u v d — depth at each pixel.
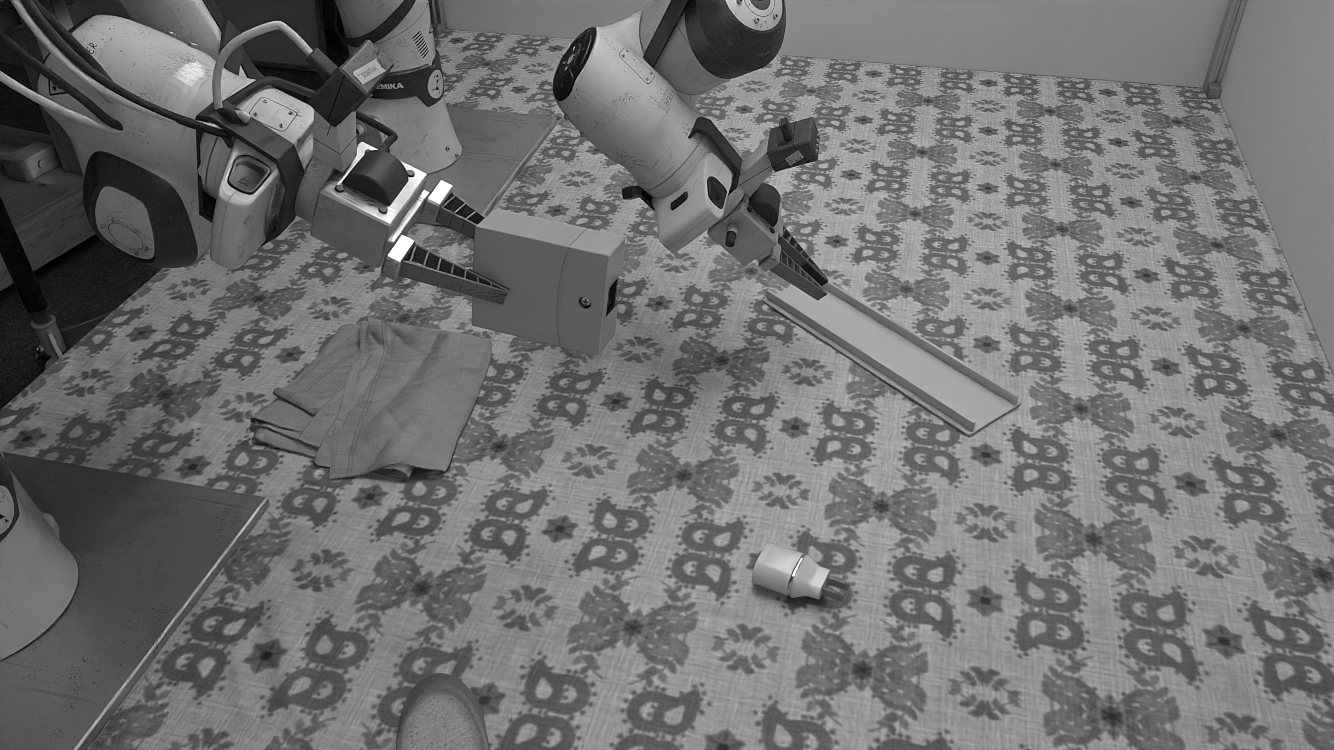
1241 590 0.871
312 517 0.948
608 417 1.053
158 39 0.719
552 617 0.856
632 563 0.901
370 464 0.986
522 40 1.866
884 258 1.283
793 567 0.862
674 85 0.986
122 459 1.011
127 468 1.001
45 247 2.760
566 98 0.942
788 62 1.774
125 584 0.874
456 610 0.863
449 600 0.871
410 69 1.373
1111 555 0.903
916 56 1.747
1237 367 1.106
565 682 0.807
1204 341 1.143
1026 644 0.831
